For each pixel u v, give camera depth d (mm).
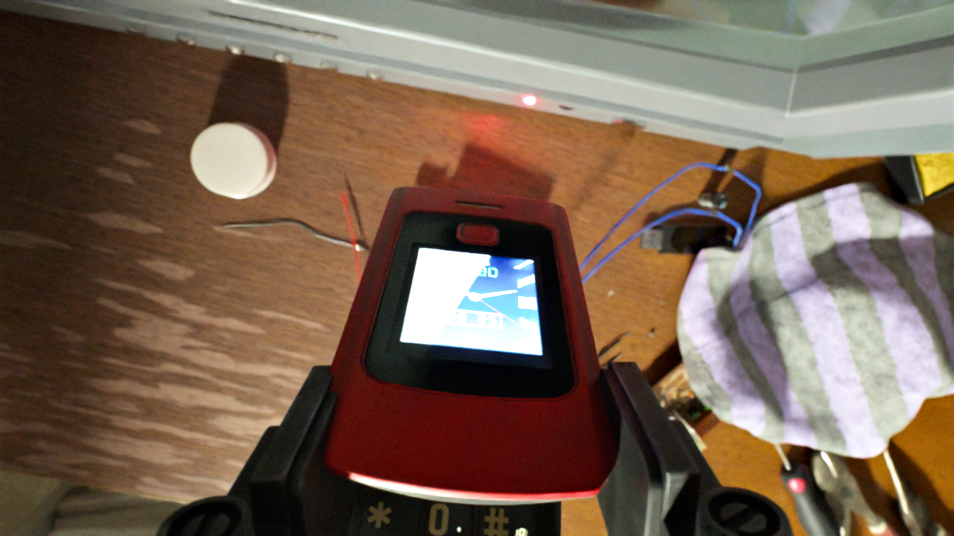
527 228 175
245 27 254
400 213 173
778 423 391
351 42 252
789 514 441
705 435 398
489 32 233
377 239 161
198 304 341
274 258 346
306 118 339
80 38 312
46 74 311
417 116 351
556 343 132
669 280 397
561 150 371
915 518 445
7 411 329
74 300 328
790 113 261
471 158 360
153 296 336
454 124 356
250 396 354
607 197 380
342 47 264
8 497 1078
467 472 100
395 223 168
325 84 339
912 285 394
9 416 329
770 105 261
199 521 81
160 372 342
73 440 338
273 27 246
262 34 263
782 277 406
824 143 318
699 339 375
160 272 335
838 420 411
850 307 388
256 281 346
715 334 375
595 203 379
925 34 179
